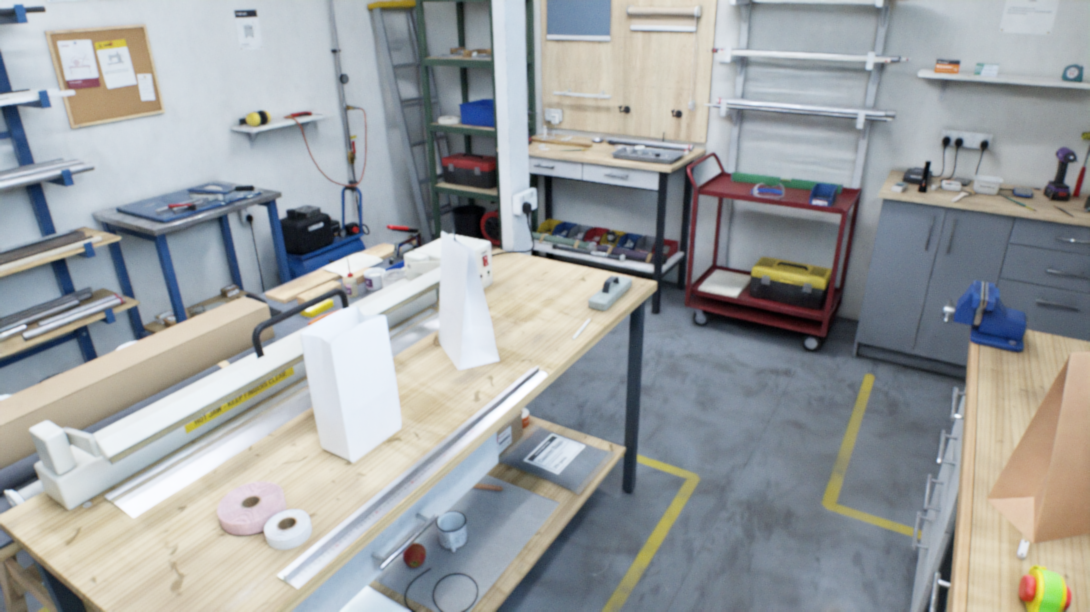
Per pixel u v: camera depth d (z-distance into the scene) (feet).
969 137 10.759
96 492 4.260
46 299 10.169
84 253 9.386
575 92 14.161
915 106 11.092
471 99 15.656
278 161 13.334
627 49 13.230
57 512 4.125
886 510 8.180
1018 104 10.324
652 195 14.215
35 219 9.804
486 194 14.636
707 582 7.234
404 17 15.397
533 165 13.302
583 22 13.433
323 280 8.085
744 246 13.589
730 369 11.334
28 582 5.499
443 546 6.771
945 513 5.489
